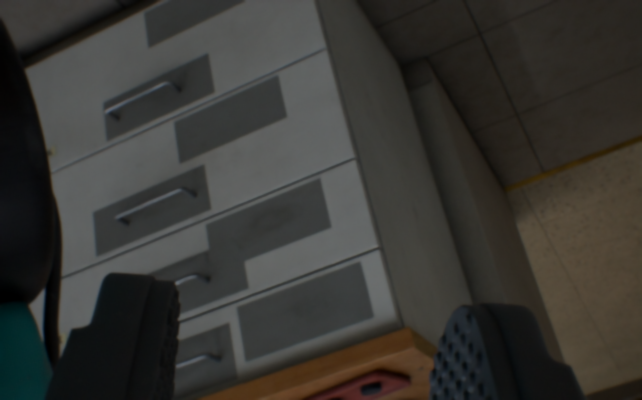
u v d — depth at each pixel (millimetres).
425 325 1238
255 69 1374
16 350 279
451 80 2108
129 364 110
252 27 1413
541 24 1981
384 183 1344
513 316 129
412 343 1071
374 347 1090
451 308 1476
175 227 1319
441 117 1923
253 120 1336
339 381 1131
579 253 3346
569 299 3831
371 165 1304
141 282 125
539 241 3152
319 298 1167
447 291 1501
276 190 1273
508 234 2276
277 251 1224
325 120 1278
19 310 289
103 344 112
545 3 1915
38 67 1602
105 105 1487
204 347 1214
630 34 2090
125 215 1371
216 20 1454
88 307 1330
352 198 1206
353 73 1446
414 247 1376
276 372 1134
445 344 145
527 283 2257
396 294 1145
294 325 1167
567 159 2613
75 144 1482
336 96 1286
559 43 2063
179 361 1179
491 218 2022
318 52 1340
